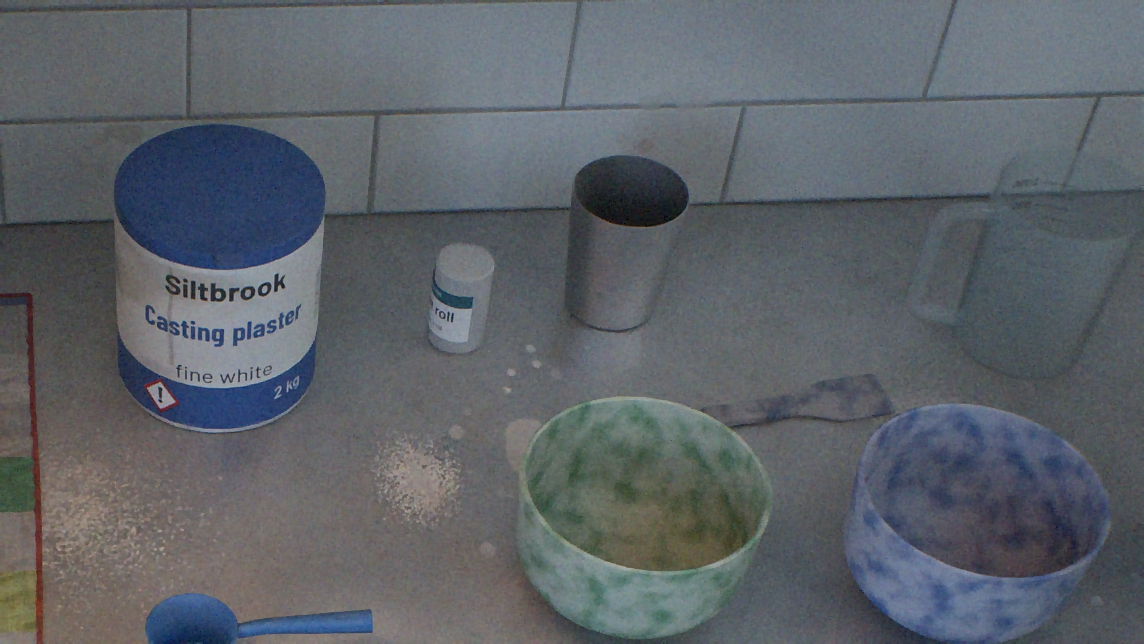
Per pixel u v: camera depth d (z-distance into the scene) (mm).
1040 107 1746
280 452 1574
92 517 1522
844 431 1614
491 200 1763
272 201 1495
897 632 1483
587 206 1669
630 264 1619
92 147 1683
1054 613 1439
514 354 1656
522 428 1601
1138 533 1556
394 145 1710
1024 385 1657
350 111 1681
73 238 1726
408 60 1650
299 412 1603
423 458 1576
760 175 1771
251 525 1524
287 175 1515
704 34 1659
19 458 1557
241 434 1585
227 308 1490
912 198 1831
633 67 1676
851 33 1672
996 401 1643
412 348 1655
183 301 1490
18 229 1730
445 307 1619
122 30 1605
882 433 1474
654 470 1520
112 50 1617
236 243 1463
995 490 1527
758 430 1611
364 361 1643
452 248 1618
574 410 1471
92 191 1716
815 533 1542
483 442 1590
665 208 1658
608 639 1468
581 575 1396
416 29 1630
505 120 1703
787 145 1750
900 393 1645
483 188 1752
